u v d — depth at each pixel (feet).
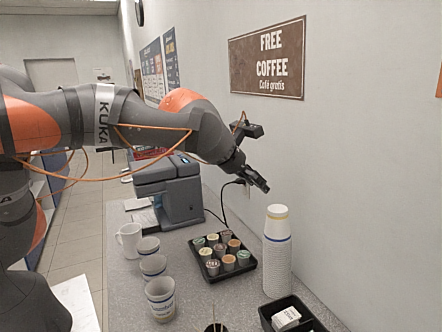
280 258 2.677
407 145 1.702
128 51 16.175
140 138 1.894
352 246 2.282
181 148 1.964
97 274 7.865
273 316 2.498
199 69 5.070
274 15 2.716
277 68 2.818
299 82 2.539
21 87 1.727
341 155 2.226
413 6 1.535
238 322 2.620
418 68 1.565
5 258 2.308
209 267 3.159
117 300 2.976
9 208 2.080
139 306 2.879
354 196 2.172
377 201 1.979
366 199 2.067
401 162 1.758
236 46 3.560
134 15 11.494
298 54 2.482
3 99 1.525
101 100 1.780
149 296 2.534
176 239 4.023
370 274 2.153
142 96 13.040
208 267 3.163
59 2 15.215
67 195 13.508
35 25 17.694
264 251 2.787
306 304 2.767
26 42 17.759
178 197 4.133
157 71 8.836
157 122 1.847
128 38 15.030
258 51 3.094
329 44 2.137
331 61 2.149
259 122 3.370
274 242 2.647
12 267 7.241
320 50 2.235
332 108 2.227
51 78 19.216
